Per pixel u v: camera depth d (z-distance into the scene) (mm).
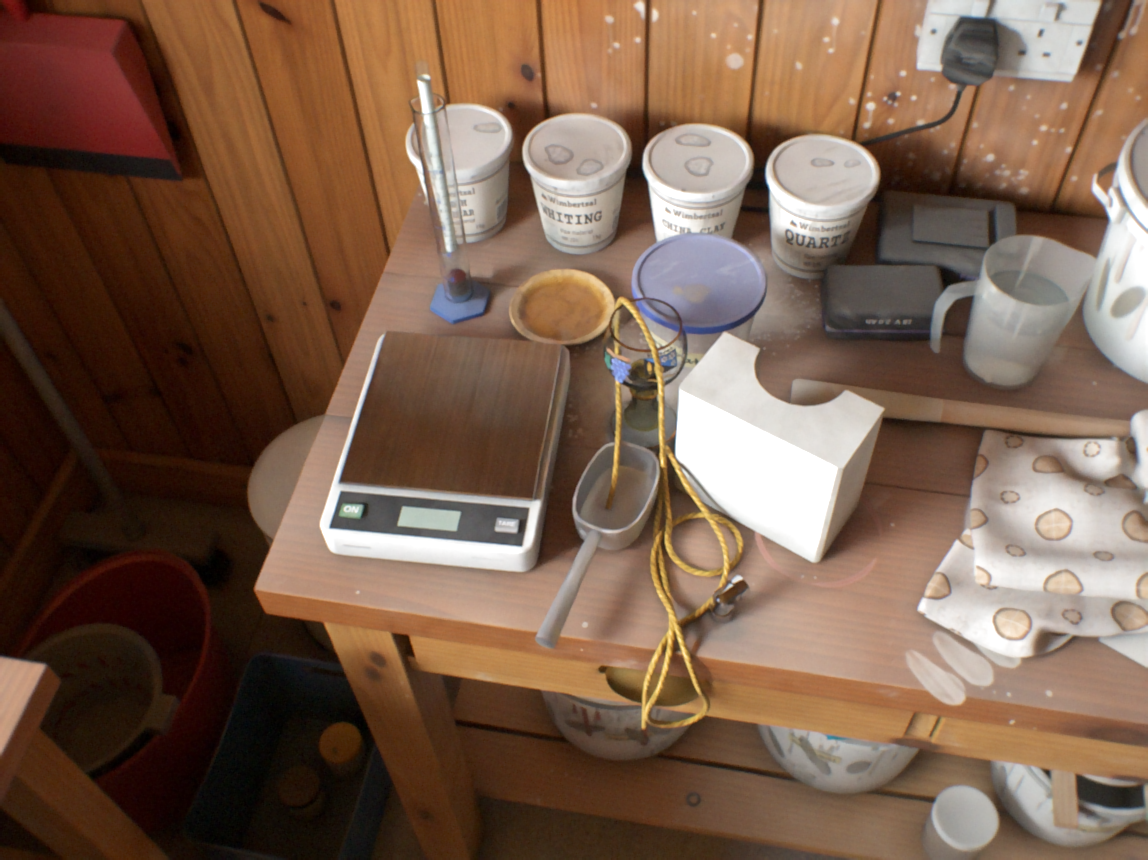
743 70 1200
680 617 975
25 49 1272
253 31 1273
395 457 1033
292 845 1712
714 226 1179
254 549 2036
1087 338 1153
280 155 1415
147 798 1635
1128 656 939
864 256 1234
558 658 1081
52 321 1768
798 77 1194
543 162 1171
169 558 1727
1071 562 951
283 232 1519
